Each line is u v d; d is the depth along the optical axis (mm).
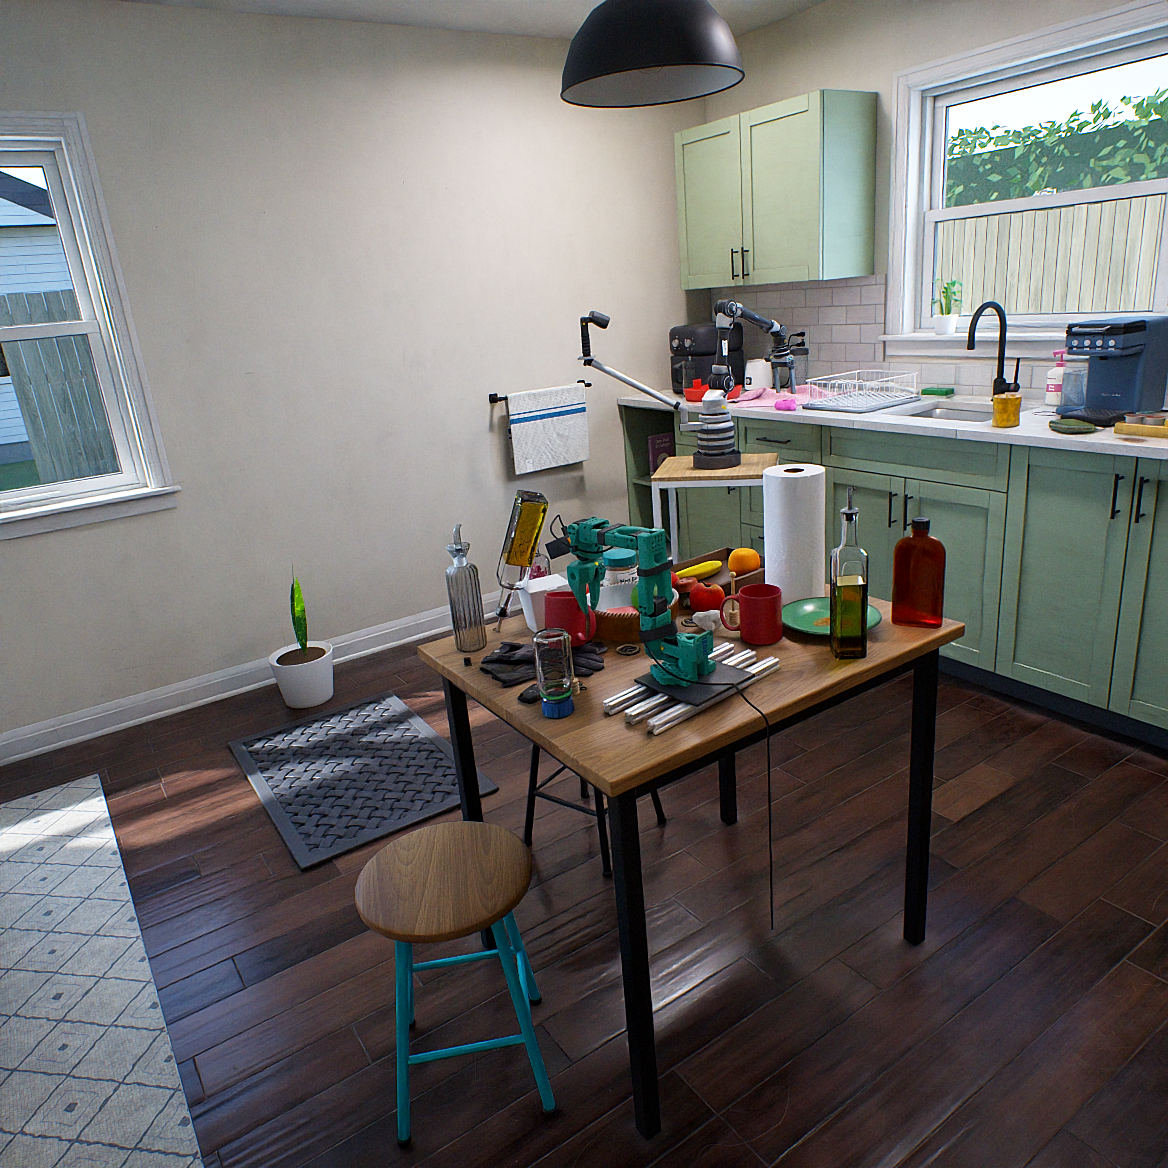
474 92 3534
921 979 1830
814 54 3601
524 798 2611
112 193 2926
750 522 3710
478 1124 1597
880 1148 1489
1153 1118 1499
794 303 3997
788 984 1847
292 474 3464
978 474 2780
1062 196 3011
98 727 3256
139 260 3012
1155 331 2576
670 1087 1636
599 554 1608
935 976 1834
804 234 3470
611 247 4052
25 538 3004
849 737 2787
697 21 1305
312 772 2848
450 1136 1579
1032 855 2173
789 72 3724
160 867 2435
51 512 2994
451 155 3538
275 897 2267
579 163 3866
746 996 1826
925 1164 1457
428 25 3353
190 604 3356
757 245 3687
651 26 1291
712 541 3963
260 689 3536
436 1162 1533
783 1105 1581
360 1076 1718
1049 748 2628
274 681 3583
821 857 2234
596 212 3967
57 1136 1641
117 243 2965
